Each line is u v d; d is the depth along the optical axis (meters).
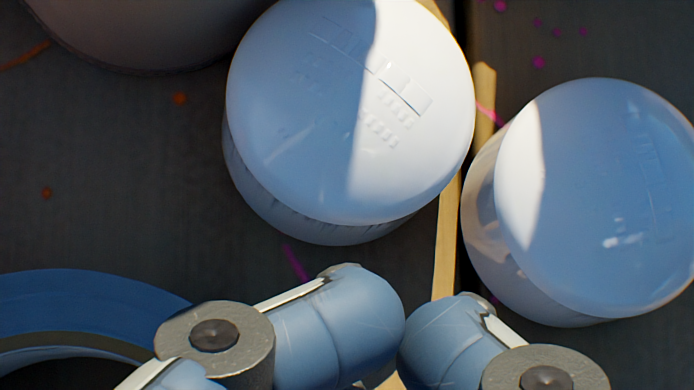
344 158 0.217
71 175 0.249
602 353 0.262
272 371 0.135
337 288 0.144
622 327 0.264
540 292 0.231
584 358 0.146
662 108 0.234
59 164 0.249
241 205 0.255
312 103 0.216
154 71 0.251
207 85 0.259
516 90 0.272
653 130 0.228
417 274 0.258
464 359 0.149
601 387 0.141
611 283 0.224
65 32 0.240
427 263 0.259
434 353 0.153
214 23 0.230
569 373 0.144
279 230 0.253
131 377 0.130
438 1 0.273
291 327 0.138
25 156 0.248
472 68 0.273
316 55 0.218
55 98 0.252
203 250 0.251
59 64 0.254
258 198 0.238
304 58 0.218
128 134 0.253
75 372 0.241
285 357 0.136
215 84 0.259
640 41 0.280
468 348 0.150
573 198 0.222
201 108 0.257
